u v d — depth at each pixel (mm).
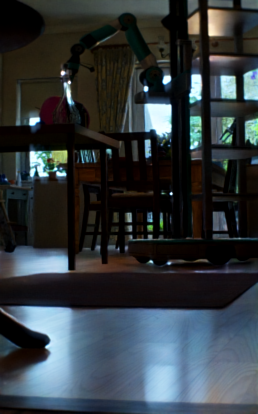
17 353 1181
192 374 997
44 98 10342
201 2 4099
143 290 2365
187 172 4314
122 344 1273
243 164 4625
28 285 2613
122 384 936
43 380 964
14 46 1396
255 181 6749
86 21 10000
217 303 1918
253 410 775
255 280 2764
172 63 4494
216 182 6893
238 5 4663
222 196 4079
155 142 5983
